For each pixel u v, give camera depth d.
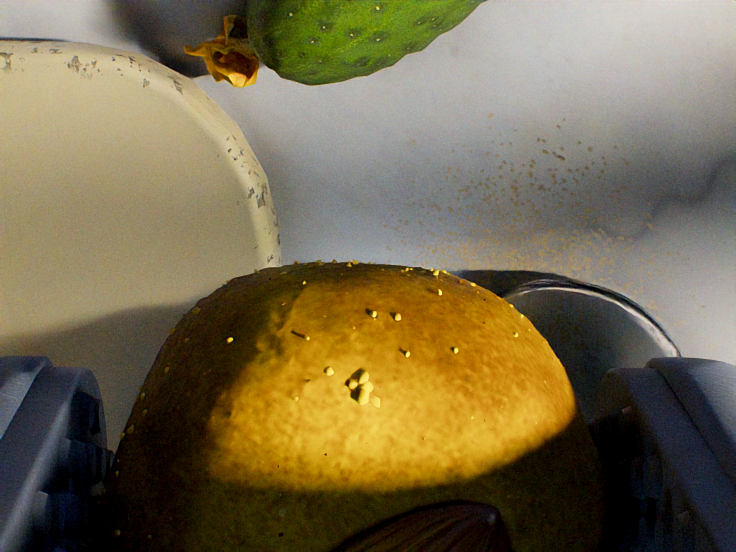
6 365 0.103
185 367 0.095
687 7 0.388
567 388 0.100
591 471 0.097
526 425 0.092
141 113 0.425
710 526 0.082
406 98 0.421
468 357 0.092
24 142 0.441
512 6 0.401
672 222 0.414
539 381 0.095
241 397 0.090
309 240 0.450
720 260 0.415
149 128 0.426
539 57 0.405
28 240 0.455
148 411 0.097
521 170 0.421
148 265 0.447
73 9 0.439
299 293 0.096
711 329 0.425
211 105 0.427
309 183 0.442
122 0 0.433
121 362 0.465
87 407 0.103
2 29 0.449
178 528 0.091
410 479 0.088
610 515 0.100
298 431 0.088
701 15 0.388
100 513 0.099
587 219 0.421
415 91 0.420
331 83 0.426
